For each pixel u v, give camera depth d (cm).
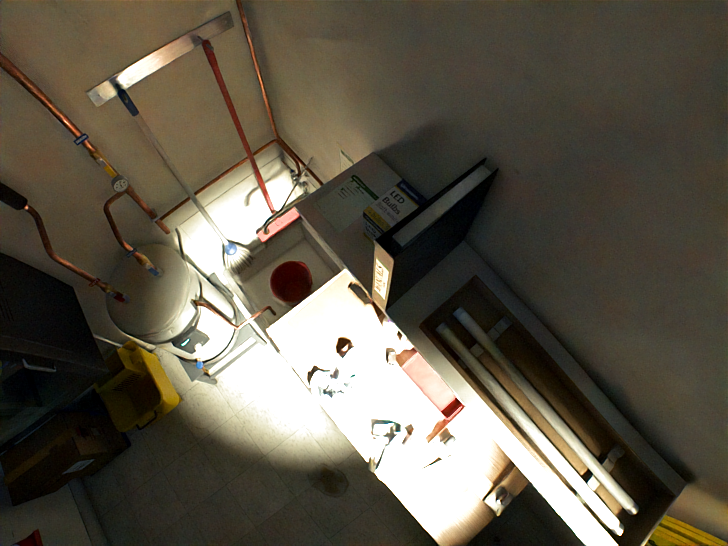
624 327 60.9
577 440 71.2
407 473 128.5
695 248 41.0
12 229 107.8
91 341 132.6
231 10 107.1
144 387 214.6
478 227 84.3
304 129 137.7
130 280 145.8
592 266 60.0
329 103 106.4
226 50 118.0
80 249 134.9
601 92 40.0
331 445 210.7
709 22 28.7
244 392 222.6
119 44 91.9
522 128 55.2
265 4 95.9
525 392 76.2
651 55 33.0
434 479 127.2
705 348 47.9
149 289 144.1
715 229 37.7
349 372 143.4
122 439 207.6
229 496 198.7
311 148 144.9
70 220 122.2
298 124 139.5
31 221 110.7
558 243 64.5
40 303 114.1
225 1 103.3
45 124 93.3
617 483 67.7
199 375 194.5
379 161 102.0
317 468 205.6
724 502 64.8
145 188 138.8
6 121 86.6
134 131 116.7
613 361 69.0
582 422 75.2
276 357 230.7
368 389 140.9
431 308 86.5
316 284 243.5
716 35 28.8
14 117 87.1
